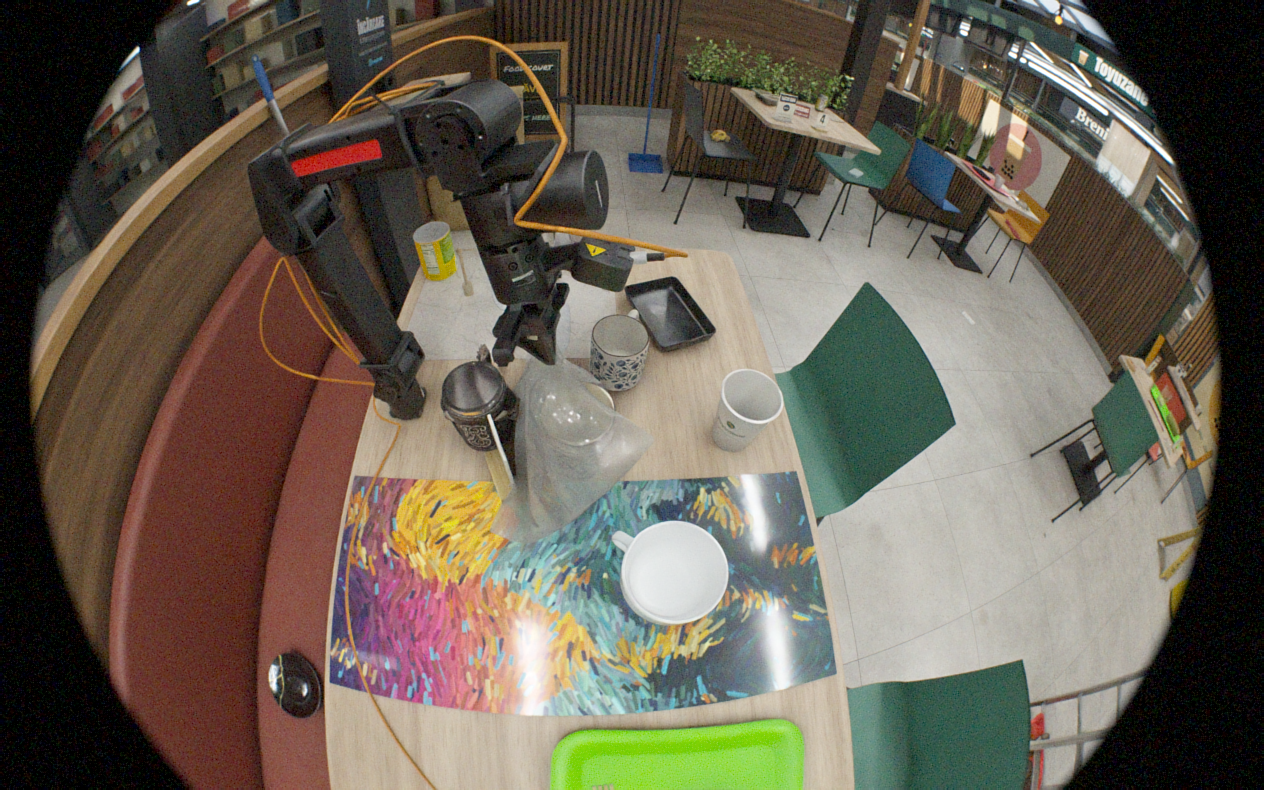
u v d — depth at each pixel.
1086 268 2.289
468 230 2.156
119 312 0.323
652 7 2.586
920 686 0.531
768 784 0.334
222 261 0.620
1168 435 0.773
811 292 2.061
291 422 0.858
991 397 1.757
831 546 1.270
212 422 0.559
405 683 0.384
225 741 0.310
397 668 0.394
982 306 2.283
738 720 0.396
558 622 0.462
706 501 0.575
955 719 0.422
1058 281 2.718
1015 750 0.260
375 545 0.487
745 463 0.617
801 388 1.059
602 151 2.894
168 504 0.403
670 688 0.420
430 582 0.471
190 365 0.501
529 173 0.270
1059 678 0.793
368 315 0.450
